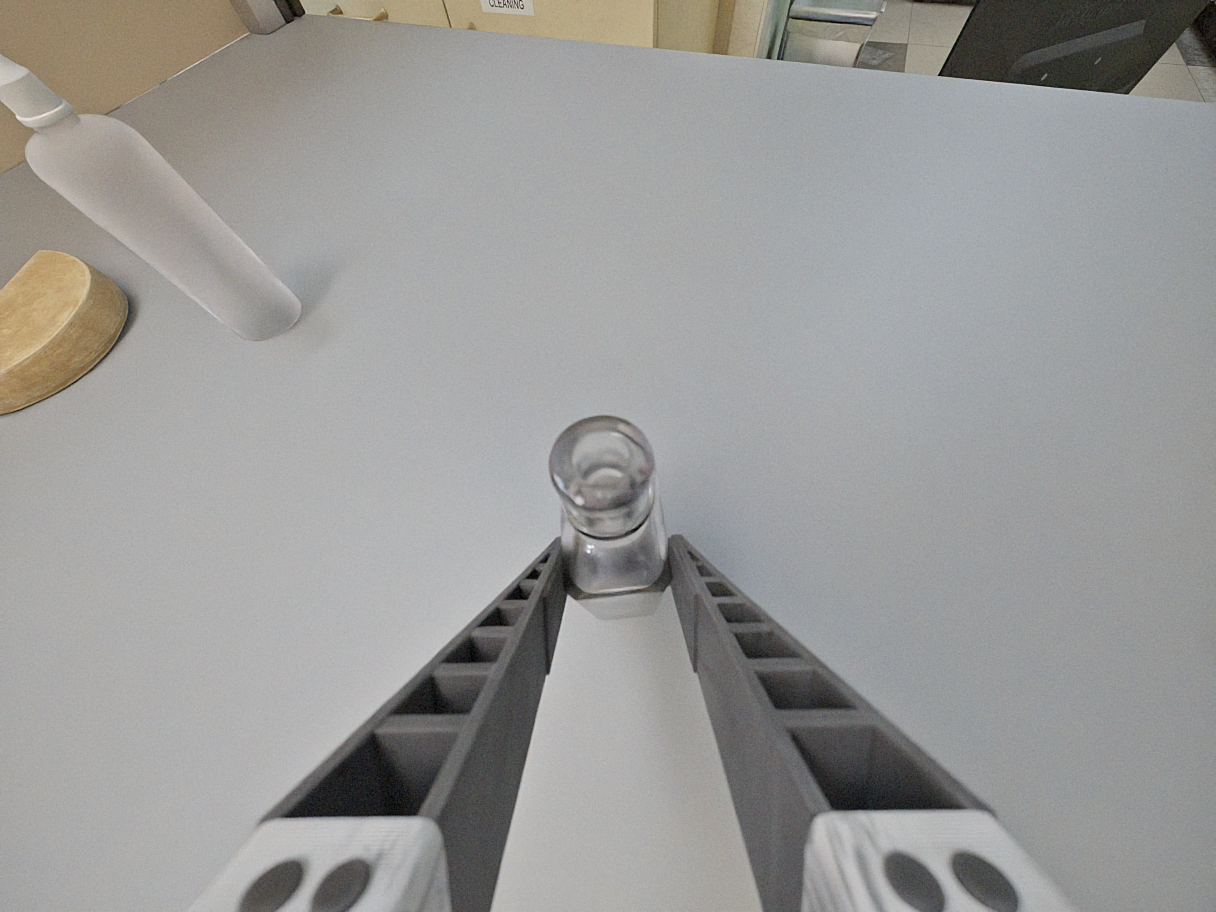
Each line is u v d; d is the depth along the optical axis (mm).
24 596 214
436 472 235
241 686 189
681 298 287
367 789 51
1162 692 169
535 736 174
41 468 251
